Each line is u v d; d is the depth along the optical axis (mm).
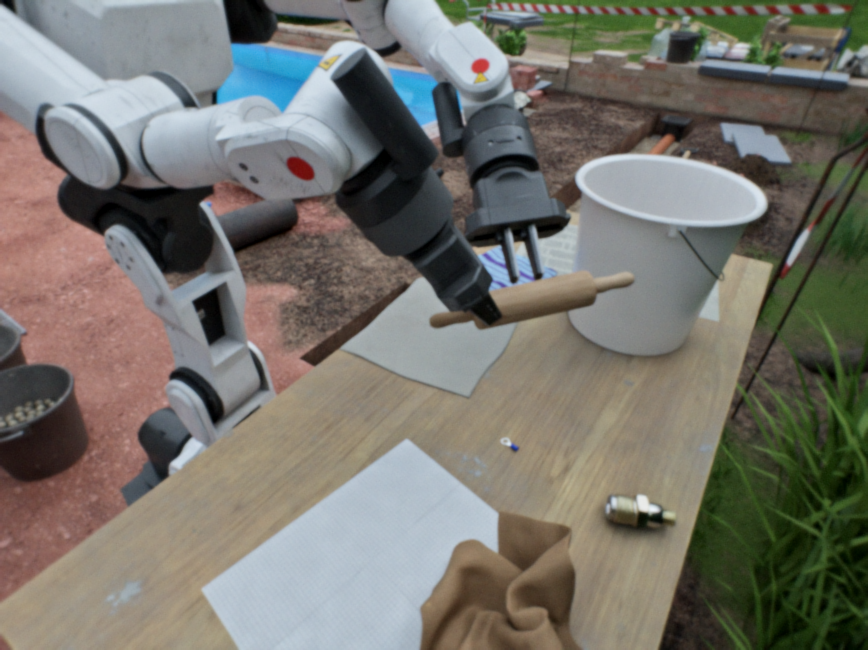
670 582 579
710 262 777
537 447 727
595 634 534
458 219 3322
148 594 556
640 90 5721
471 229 604
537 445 730
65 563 582
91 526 1557
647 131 5415
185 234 914
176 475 676
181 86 555
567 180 3895
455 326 948
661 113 5575
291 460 699
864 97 4764
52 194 3457
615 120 5254
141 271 899
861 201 3688
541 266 594
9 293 2523
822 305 2610
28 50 529
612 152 4570
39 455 1619
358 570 580
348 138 402
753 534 1586
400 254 481
